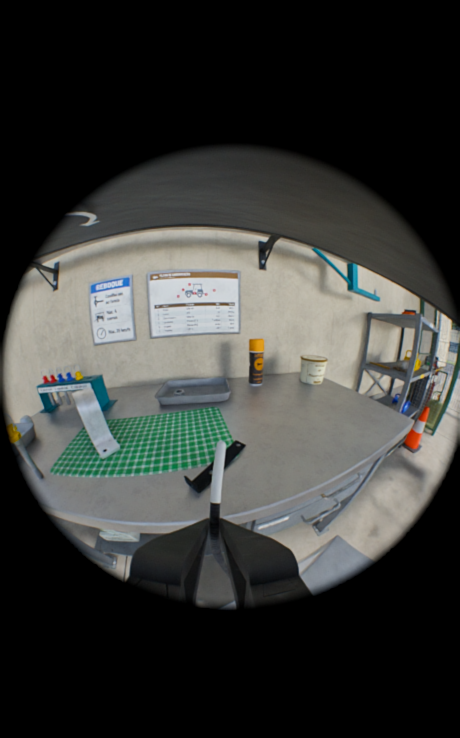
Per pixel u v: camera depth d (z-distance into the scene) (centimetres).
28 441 18.5
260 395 54.4
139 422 36.9
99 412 26.2
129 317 55.8
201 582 36.1
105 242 41.7
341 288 75.4
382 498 64.6
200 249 54.4
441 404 97.4
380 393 120.5
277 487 20.4
